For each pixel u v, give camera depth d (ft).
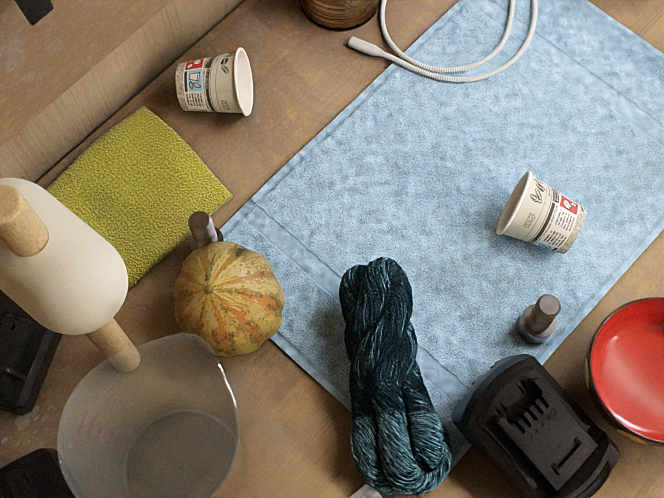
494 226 2.917
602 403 2.506
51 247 1.892
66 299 1.876
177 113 3.076
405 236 2.909
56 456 2.546
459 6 3.205
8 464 2.431
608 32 3.167
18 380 2.663
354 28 3.183
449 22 3.183
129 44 2.904
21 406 2.662
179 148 3.013
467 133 3.035
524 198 2.739
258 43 3.170
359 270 2.707
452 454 2.675
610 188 2.961
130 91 3.085
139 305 2.846
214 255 2.608
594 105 3.066
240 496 2.647
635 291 2.858
